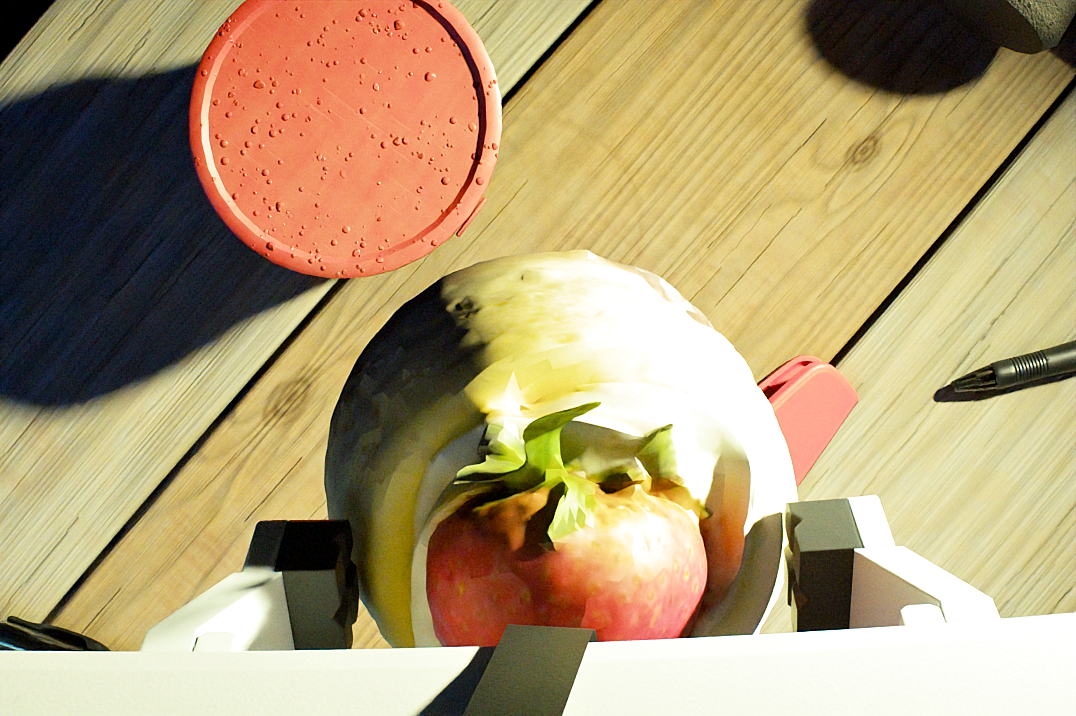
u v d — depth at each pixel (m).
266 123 0.502
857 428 0.590
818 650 0.190
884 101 0.584
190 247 0.576
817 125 0.583
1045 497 0.594
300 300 0.578
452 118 0.504
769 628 0.592
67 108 0.571
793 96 0.582
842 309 0.587
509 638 0.195
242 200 0.503
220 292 0.577
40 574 0.579
